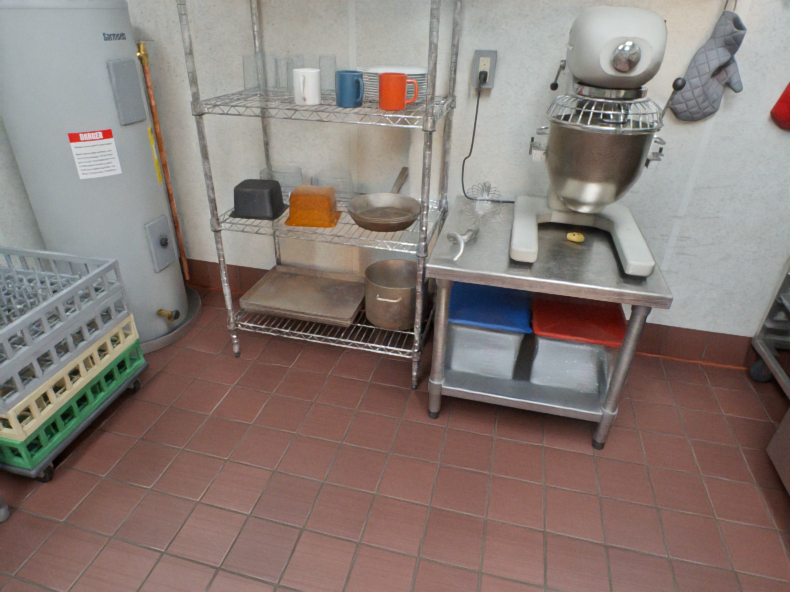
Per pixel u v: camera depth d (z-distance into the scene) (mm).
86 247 1748
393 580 1198
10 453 1316
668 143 1646
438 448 1573
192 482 1435
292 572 1209
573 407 1517
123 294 1595
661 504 1402
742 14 1431
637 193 1747
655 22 1083
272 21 1767
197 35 1856
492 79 1643
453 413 1713
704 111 1543
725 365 1973
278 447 1561
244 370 1892
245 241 2255
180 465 1488
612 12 1125
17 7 1374
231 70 1890
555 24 1563
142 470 1467
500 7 1578
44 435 1352
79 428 1464
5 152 1797
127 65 1621
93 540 1265
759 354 1866
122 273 1836
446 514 1363
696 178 1676
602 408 1510
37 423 1318
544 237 1551
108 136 1630
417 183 1927
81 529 1291
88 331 1581
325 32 1743
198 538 1281
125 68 1615
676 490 1445
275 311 1887
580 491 1439
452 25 1636
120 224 1762
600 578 1210
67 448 1531
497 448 1578
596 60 1111
